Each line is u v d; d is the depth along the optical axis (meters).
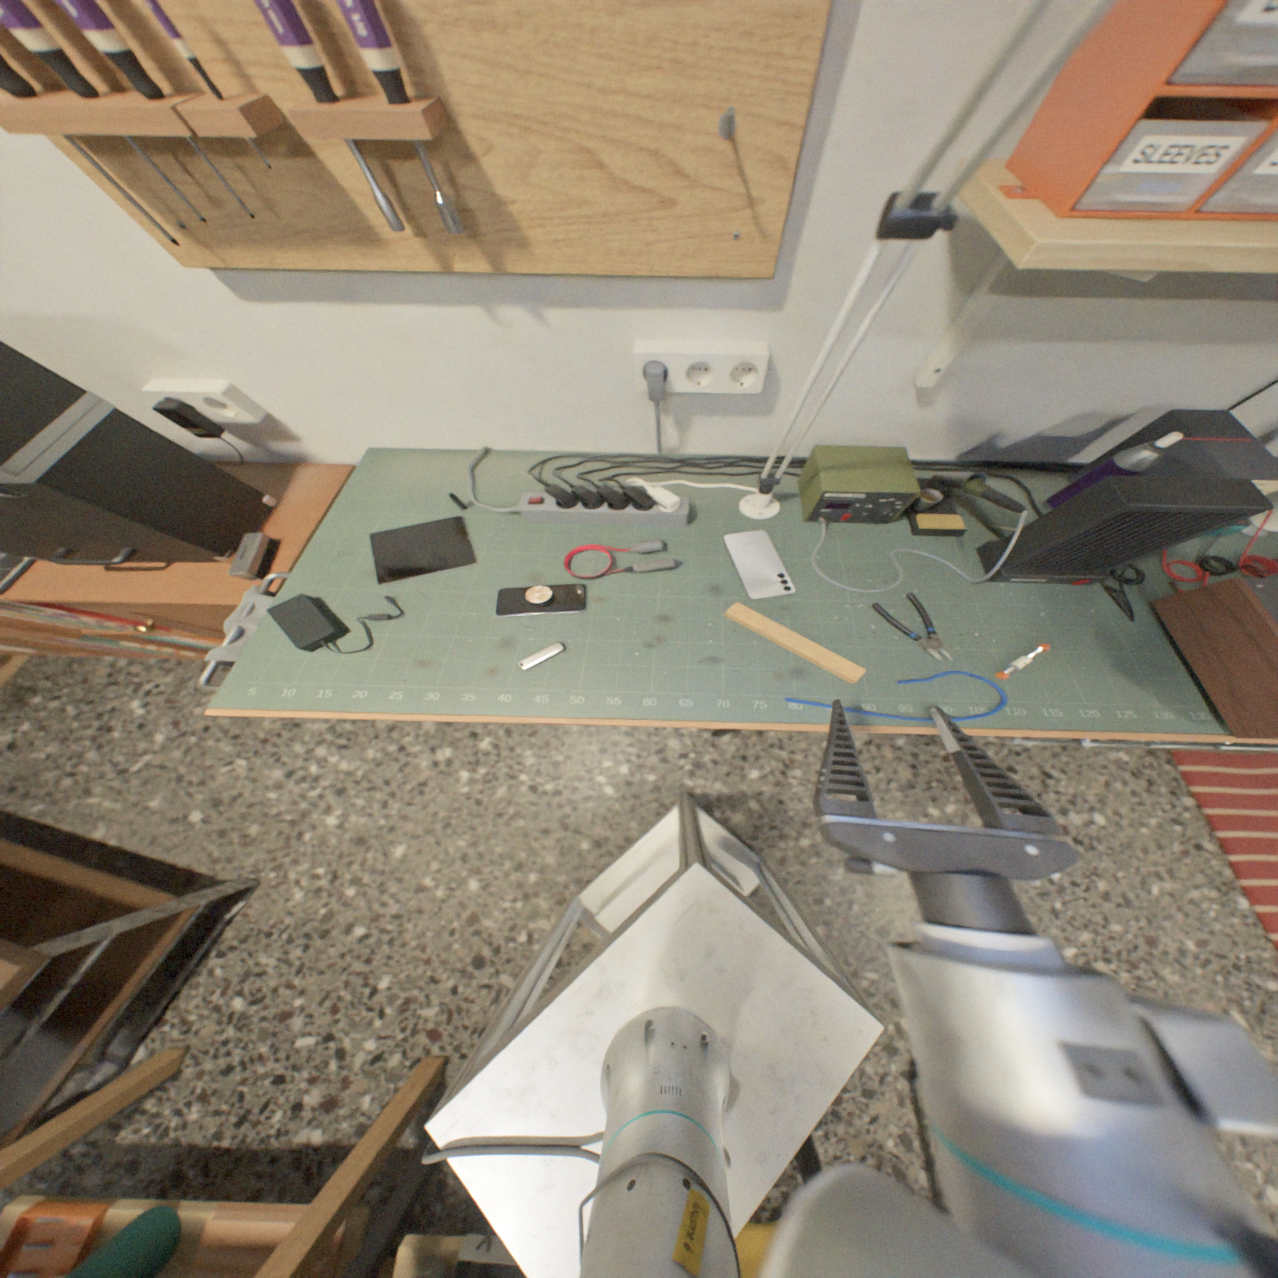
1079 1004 0.151
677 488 0.678
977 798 0.263
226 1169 0.871
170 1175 0.867
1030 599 0.576
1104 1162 0.124
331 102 0.301
